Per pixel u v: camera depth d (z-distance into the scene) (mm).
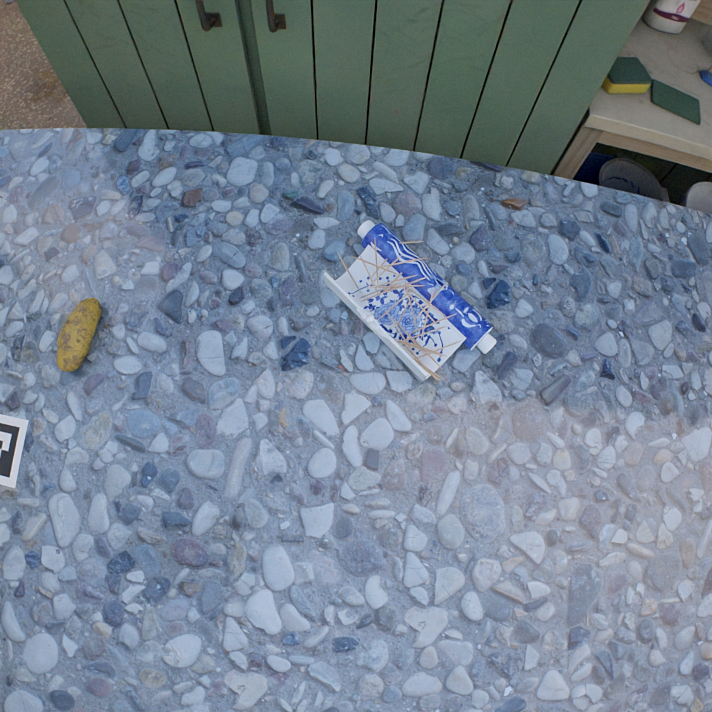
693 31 872
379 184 702
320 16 647
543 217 698
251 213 681
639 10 546
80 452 576
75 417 589
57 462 571
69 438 581
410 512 573
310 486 578
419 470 588
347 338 633
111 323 627
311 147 718
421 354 626
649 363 639
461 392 618
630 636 532
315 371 619
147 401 599
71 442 579
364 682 513
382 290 640
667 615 539
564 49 641
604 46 619
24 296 634
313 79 772
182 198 686
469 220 690
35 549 537
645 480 591
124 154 708
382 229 635
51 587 525
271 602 537
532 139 841
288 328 634
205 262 657
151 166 701
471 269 668
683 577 554
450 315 609
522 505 579
